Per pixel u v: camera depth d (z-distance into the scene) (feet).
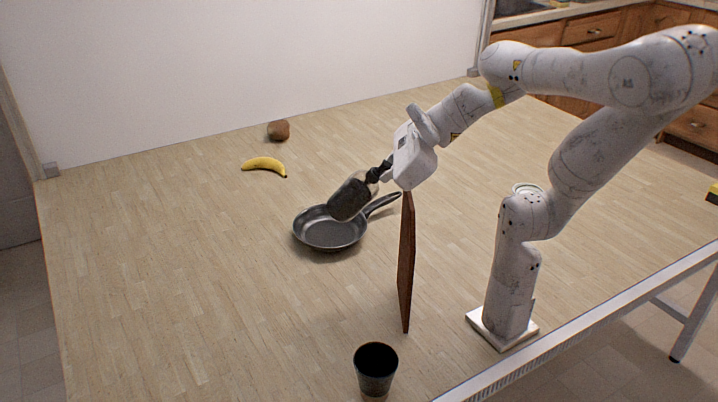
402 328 3.745
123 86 5.439
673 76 1.825
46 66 4.987
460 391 3.327
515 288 3.369
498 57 2.786
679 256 4.458
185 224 4.753
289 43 6.186
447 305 3.941
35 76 4.980
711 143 10.213
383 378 3.008
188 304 3.920
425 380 3.380
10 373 6.205
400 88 7.439
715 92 9.891
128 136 5.724
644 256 4.452
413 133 3.156
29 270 7.700
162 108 5.768
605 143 2.360
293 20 6.070
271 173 5.520
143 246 4.484
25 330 6.751
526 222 3.070
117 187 5.257
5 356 6.409
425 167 2.981
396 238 4.616
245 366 3.456
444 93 7.408
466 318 3.808
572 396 6.021
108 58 5.234
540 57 2.511
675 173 5.614
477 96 2.959
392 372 3.037
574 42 9.624
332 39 6.465
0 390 6.013
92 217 4.827
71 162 5.544
